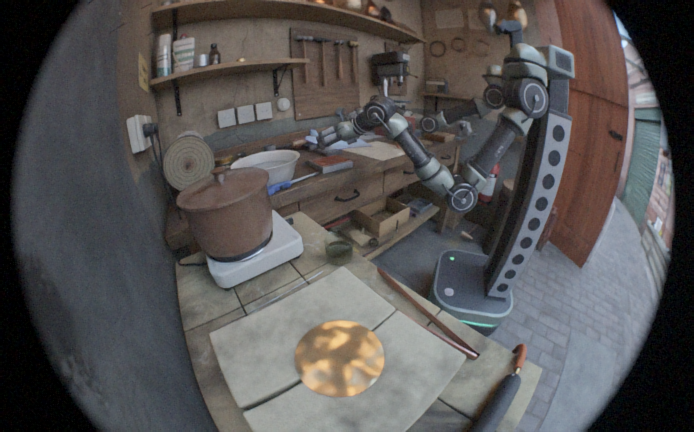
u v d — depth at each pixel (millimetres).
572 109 917
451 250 1202
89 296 74
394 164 885
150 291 220
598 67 444
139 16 216
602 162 727
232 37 728
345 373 177
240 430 134
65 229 63
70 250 65
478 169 519
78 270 70
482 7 849
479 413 134
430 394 143
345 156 900
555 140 452
